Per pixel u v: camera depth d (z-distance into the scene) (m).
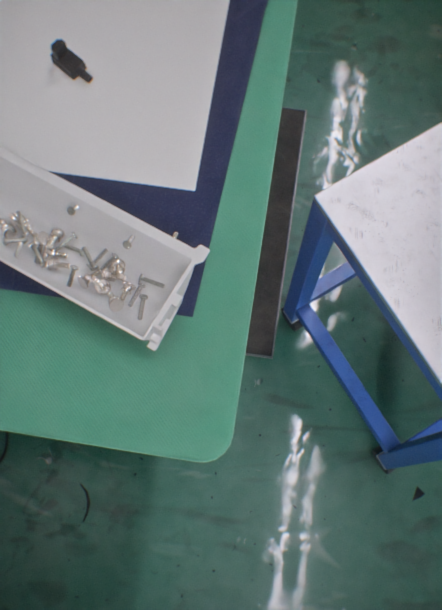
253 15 1.043
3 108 1.008
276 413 1.797
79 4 1.051
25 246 0.950
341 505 1.740
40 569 1.708
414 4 2.093
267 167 0.984
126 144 0.992
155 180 0.978
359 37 2.065
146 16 1.044
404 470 1.759
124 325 0.876
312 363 1.828
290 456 1.770
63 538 1.726
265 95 1.011
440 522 1.727
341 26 2.075
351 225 1.085
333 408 1.799
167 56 1.026
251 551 1.715
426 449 1.274
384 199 1.095
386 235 1.080
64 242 0.939
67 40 1.035
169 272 0.921
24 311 0.936
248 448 1.776
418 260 1.070
